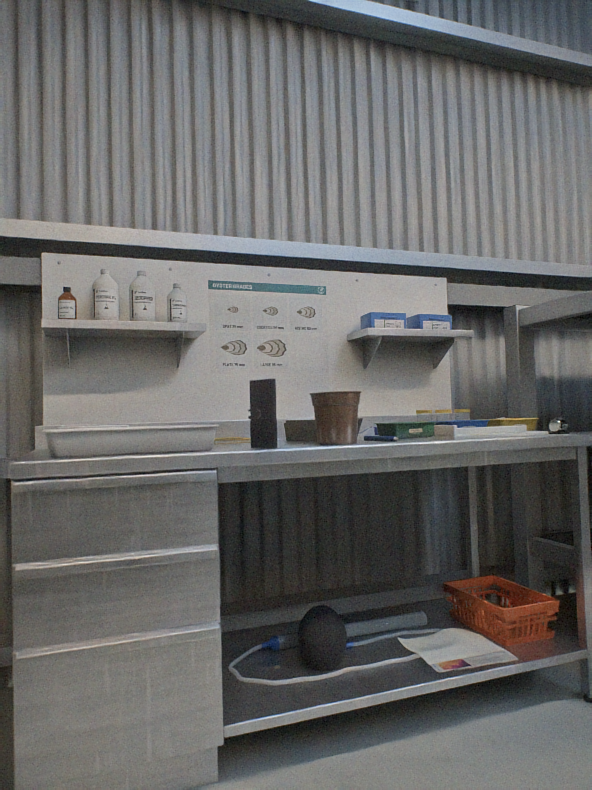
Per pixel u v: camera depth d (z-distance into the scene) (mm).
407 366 2595
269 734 1771
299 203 2658
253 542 2507
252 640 2062
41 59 2294
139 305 2071
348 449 1613
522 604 2172
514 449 1806
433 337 2450
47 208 2268
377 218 2766
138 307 2071
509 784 1502
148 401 2204
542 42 3201
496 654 1883
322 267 2650
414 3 2899
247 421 2223
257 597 2501
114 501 1425
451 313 2908
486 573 2756
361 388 2512
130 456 1418
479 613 2067
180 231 2441
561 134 3215
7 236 2082
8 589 2163
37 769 1339
